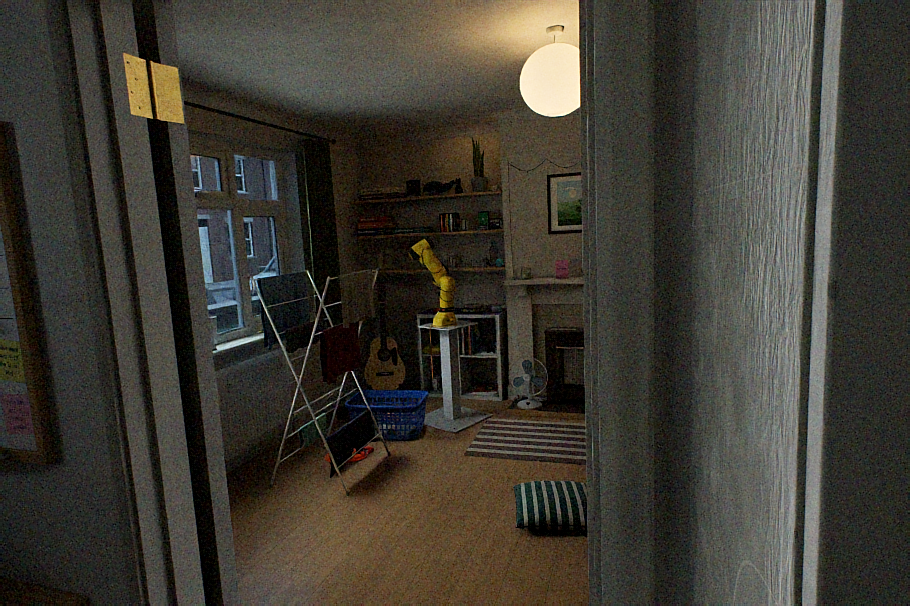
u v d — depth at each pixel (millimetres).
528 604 2193
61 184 871
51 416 983
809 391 198
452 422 4266
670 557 657
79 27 853
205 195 3624
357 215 5277
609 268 617
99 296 890
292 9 2252
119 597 969
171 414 1014
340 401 4486
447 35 2637
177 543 1012
